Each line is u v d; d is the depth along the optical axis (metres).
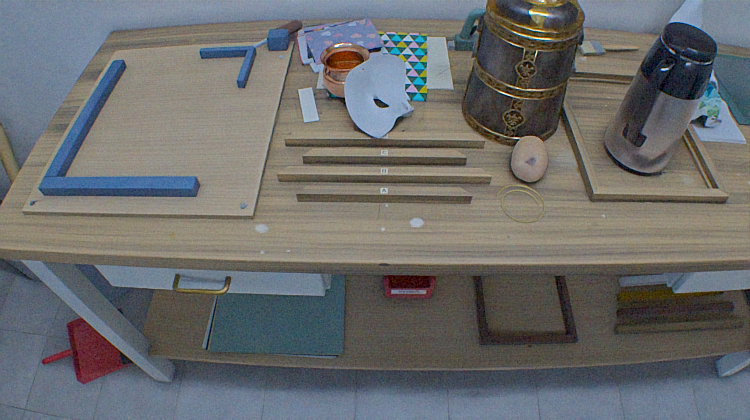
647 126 0.754
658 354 1.289
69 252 0.755
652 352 1.294
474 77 0.868
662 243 0.739
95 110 0.945
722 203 0.789
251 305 1.427
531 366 1.295
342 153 0.850
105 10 1.159
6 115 1.462
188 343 1.359
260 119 0.928
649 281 1.422
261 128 0.912
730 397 1.376
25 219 0.801
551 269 0.738
